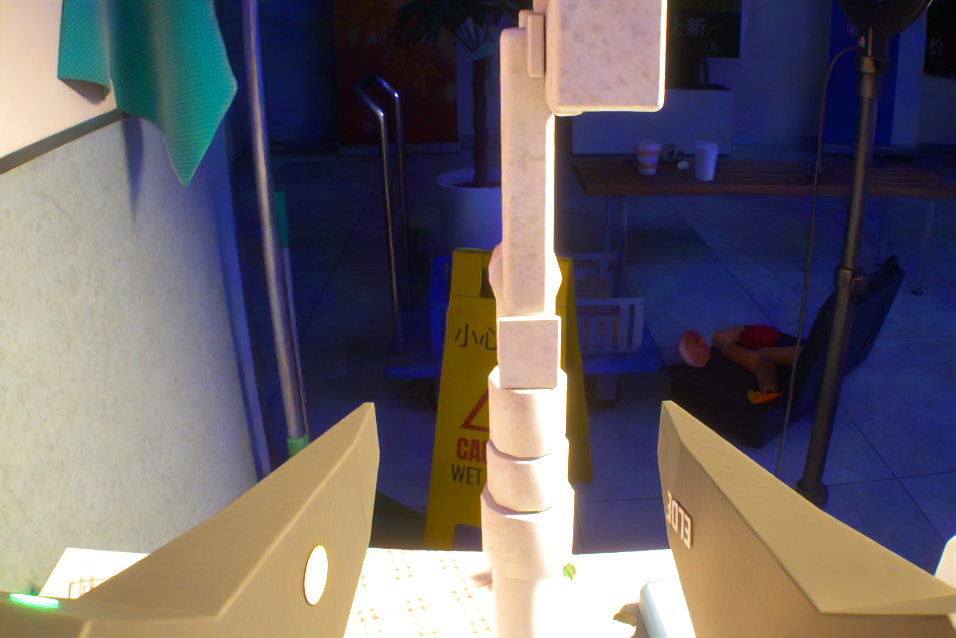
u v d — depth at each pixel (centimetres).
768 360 201.4
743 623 8.8
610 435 202.6
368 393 223.9
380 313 278.3
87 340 63.1
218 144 99.8
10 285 50.5
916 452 189.7
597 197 426.1
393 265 195.0
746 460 10.2
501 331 22.8
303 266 325.4
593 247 345.8
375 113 180.6
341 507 10.4
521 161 21.2
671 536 11.5
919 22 512.5
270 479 9.8
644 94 17.9
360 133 527.8
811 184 272.8
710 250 342.1
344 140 528.9
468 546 161.8
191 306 89.8
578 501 176.4
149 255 77.4
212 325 97.3
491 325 150.7
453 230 282.0
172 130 68.7
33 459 52.5
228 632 7.1
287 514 8.9
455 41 507.8
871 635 6.0
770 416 190.4
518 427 23.8
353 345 253.7
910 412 208.8
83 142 62.0
